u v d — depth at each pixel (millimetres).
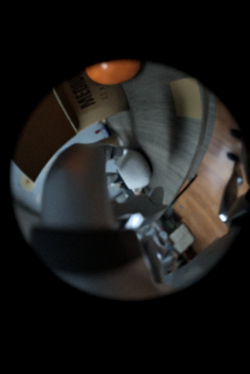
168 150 105
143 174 179
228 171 314
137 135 157
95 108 78
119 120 175
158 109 65
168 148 103
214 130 286
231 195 118
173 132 74
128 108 103
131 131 167
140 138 155
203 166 647
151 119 89
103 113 92
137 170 174
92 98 61
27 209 279
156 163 164
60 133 62
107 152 86
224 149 280
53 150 60
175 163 108
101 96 65
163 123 77
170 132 79
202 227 1017
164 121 73
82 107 65
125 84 55
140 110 90
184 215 1691
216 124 227
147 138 134
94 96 60
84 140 444
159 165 158
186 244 1415
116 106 91
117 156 127
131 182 190
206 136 330
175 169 116
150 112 79
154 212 52
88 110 75
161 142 108
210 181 618
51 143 54
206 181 687
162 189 93
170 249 1712
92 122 94
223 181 413
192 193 1075
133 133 166
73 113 64
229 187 145
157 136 106
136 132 151
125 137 225
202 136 50
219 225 513
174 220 2289
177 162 103
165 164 136
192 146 62
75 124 80
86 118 83
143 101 70
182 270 61
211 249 53
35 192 344
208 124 246
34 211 382
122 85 59
